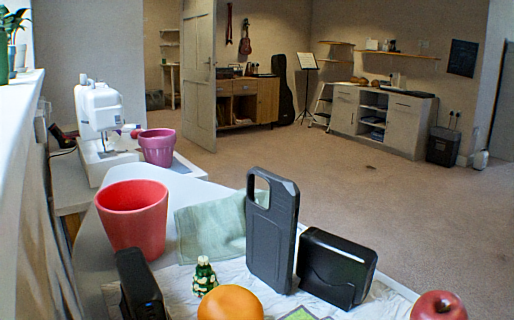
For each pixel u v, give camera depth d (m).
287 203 0.337
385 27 4.023
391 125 3.763
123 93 1.798
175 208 0.591
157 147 1.052
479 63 3.106
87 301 0.346
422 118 3.472
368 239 2.064
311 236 0.381
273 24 4.673
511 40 3.749
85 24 1.534
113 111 0.920
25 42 1.156
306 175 3.119
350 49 4.593
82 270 0.400
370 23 4.201
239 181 2.934
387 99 4.233
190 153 3.647
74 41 1.528
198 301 0.368
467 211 2.422
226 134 4.469
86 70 1.622
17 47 0.945
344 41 4.649
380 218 2.334
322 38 4.988
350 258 0.346
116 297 0.359
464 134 3.441
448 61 3.384
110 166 0.962
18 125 0.200
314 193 2.736
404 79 3.828
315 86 5.341
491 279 1.590
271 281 0.390
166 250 0.465
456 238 2.039
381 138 3.978
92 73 1.648
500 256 1.796
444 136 3.398
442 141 3.427
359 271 0.340
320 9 4.879
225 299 0.310
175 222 0.511
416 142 3.542
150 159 1.082
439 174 3.238
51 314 0.372
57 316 0.421
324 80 5.150
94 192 0.923
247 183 0.381
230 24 4.214
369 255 0.343
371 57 4.326
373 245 1.996
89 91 0.927
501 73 3.719
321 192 2.758
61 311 0.489
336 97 4.397
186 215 0.513
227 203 0.512
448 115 3.571
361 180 3.034
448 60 3.381
